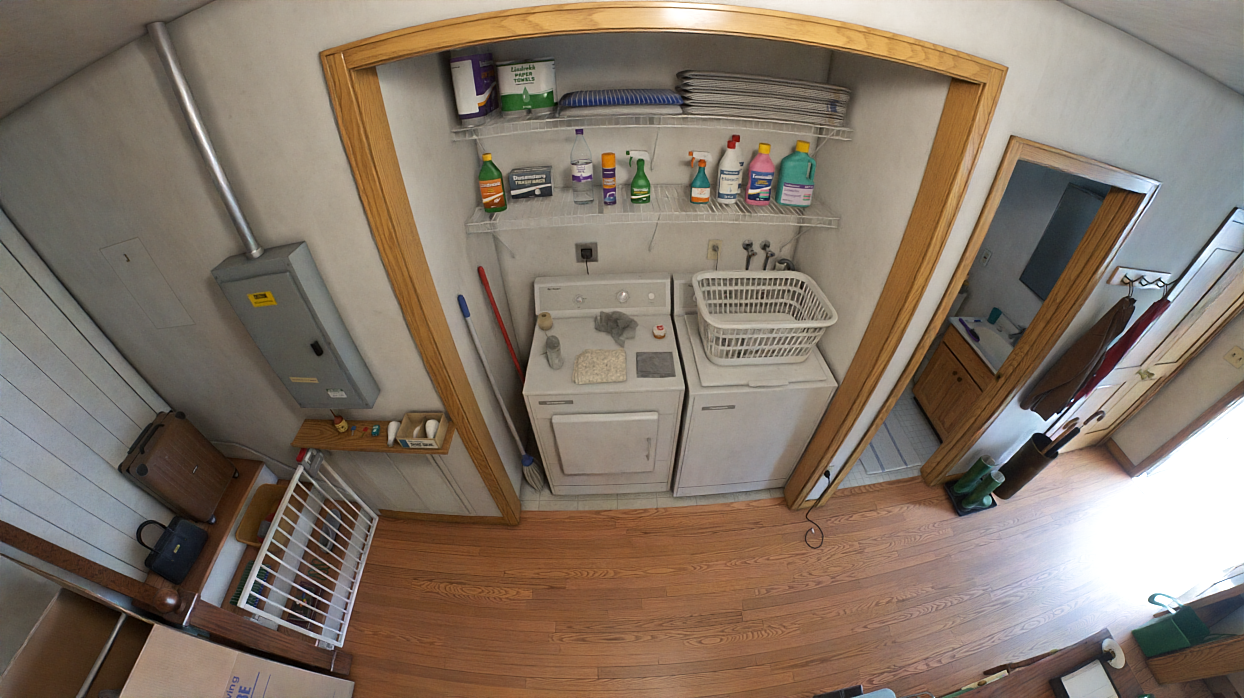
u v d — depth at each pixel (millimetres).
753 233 1991
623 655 1622
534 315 2319
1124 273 1023
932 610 1589
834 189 1565
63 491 884
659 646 1648
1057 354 1372
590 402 1725
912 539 1912
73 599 662
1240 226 819
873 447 2418
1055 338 1281
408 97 994
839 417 1624
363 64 673
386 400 1432
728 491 2236
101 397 1095
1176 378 1586
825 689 1409
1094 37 545
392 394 1409
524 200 1708
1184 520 1532
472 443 1596
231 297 952
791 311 1886
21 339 771
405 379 1355
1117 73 586
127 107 607
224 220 882
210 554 1326
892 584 1740
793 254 2071
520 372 2152
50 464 849
